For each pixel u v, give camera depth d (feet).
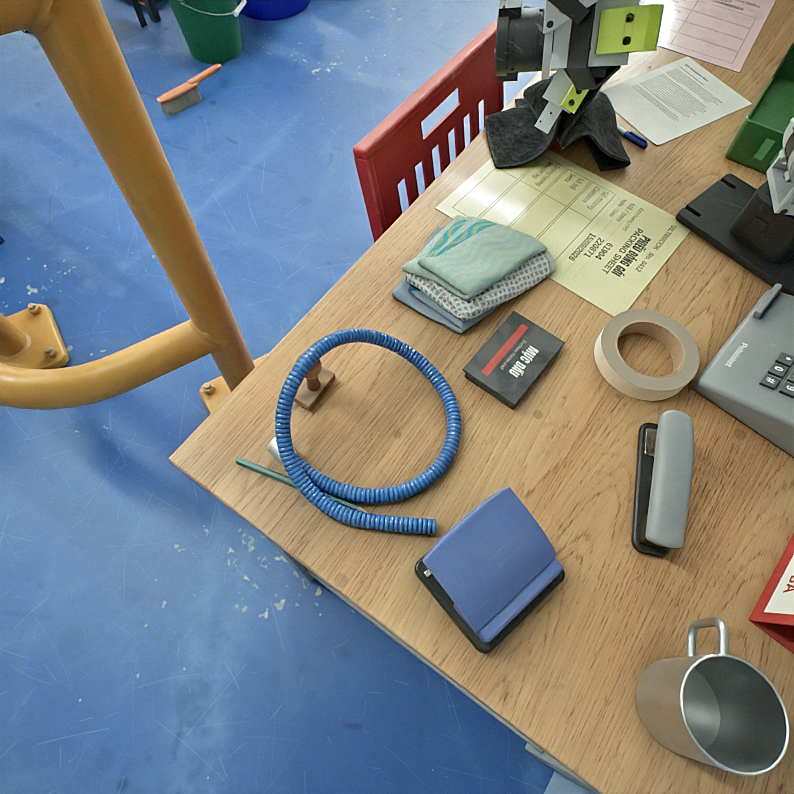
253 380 2.073
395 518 1.785
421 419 2.006
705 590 1.740
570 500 1.871
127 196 2.545
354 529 1.817
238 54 7.099
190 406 4.745
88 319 5.154
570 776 2.719
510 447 1.958
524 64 1.855
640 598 1.726
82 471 4.462
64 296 5.275
